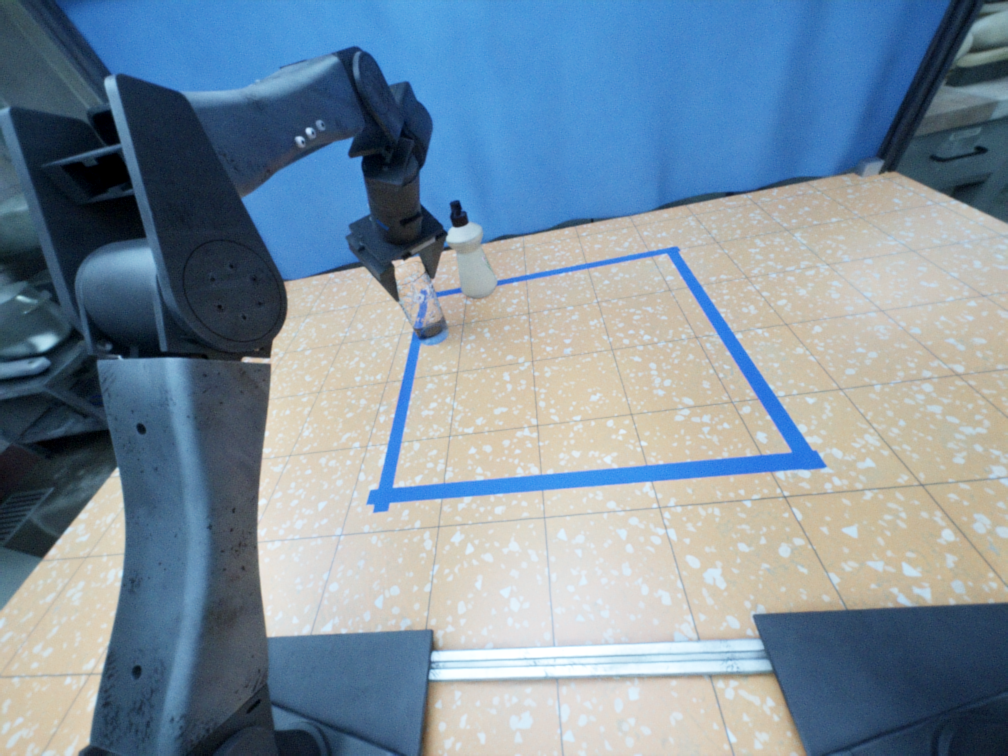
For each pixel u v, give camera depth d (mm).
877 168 722
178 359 174
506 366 565
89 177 185
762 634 277
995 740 192
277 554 427
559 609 336
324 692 306
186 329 175
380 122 335
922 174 1030
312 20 592
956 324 460
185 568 182
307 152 270
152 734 170
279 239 855
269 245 862
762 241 655
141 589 188
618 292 636
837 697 248
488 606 348
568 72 653
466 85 665
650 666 281
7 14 2305
